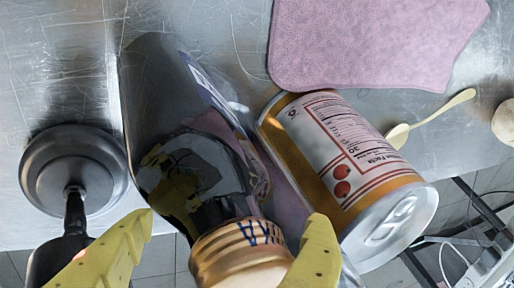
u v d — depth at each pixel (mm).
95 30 167
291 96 232
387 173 172
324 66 235
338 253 96
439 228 2899
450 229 3064
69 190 189
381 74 258
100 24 166
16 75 162
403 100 291
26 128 182
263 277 97
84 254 91
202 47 197
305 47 220
